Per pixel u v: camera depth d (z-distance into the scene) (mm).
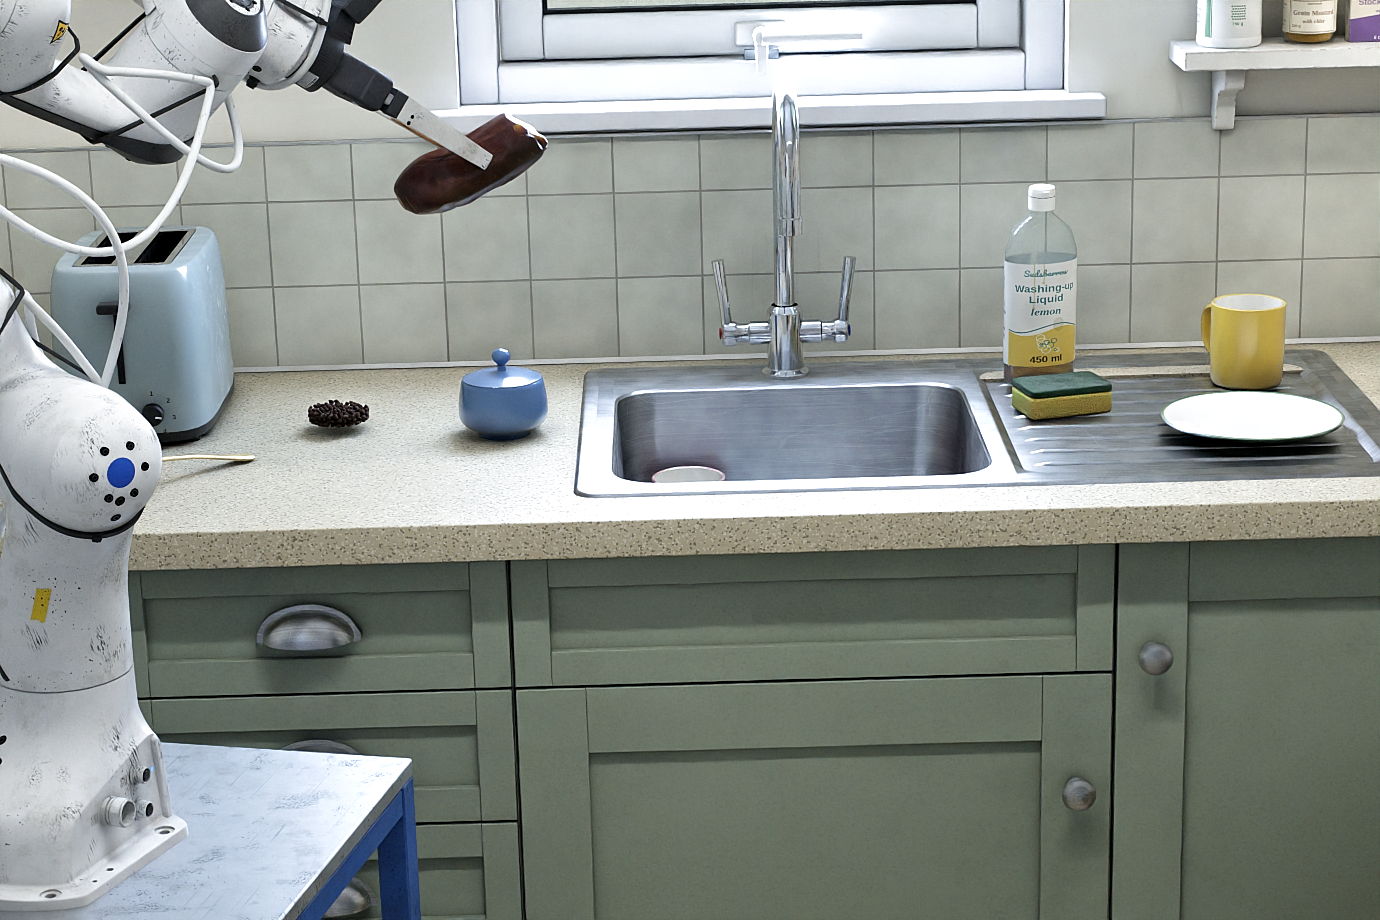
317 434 3018
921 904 2871
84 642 2199
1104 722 2809
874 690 2796
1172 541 2714
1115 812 2836
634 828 2842
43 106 2303
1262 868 2865
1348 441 2910
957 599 2778
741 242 3249
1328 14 3117
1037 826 2848
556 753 2810
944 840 2851
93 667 2209
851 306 3272
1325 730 2823
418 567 2752
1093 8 3188
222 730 2798
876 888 2865
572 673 2786
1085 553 2758
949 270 3261
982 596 2778
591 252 3249
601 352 3283
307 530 2698
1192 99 3219
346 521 2718
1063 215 3245
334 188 3224
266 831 2280
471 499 2777
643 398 3153
